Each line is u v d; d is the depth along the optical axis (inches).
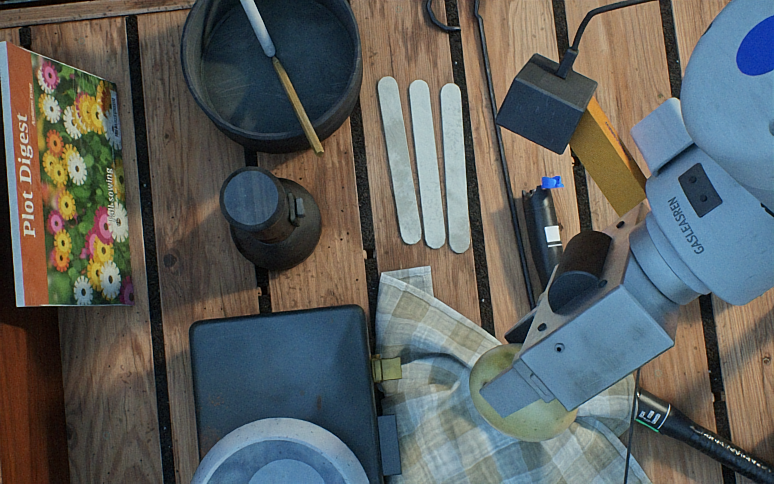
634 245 24.27
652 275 23.90
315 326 28.35
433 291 33.72
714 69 16.85
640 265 24.04
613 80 34.40
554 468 32.06
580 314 23.21
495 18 34.61
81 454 33.24
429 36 34.56
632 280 23.19
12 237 28.26
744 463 32.31
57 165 30.37
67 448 33.17
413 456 32.25
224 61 34.14
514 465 32.64
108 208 32.82
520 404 25.78
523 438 27.01
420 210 33.99
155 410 33.37
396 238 33.90
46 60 30.59
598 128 23.56
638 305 22.65
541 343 23.82
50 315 32.86
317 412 28.12
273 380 28.21
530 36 34.55
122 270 33.19
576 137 23.80
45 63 30.52
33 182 29.15
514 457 32.61
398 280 33.57
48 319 32.63
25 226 28.51
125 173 34.14
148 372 33.49
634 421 33.30
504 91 34.37
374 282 33.78
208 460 25.44
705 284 22.80
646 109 34.30
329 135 33.64
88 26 34.63
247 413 28.12
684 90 17.30
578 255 25.16
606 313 22.97
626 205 24.16
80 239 31.05
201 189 34.08
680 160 23.43
